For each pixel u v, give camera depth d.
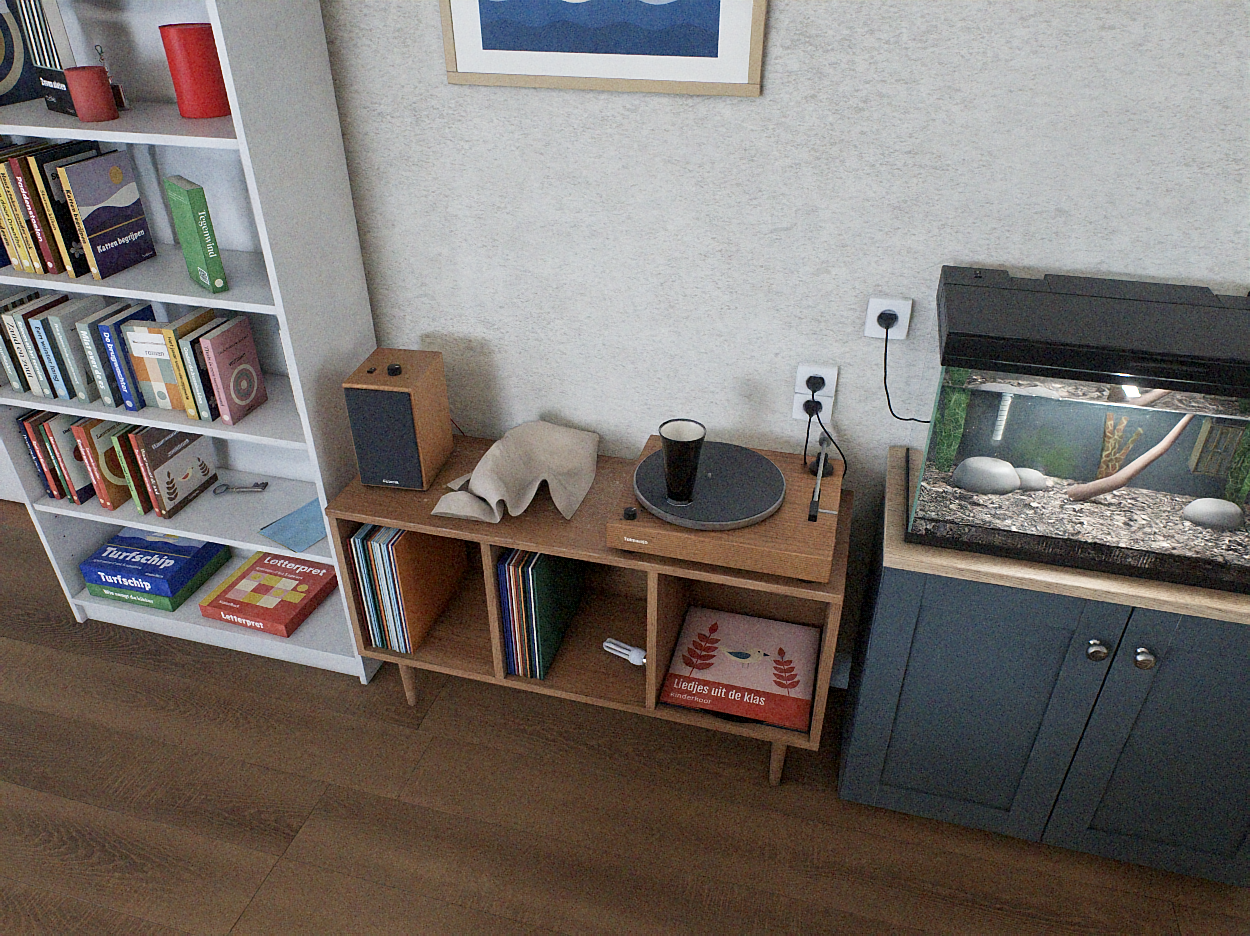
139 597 2.351
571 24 1.576
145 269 1.889
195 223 1.691
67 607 2.497
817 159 1.599
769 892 1.764
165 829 1.888
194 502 2.237
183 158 1.912
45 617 2.461
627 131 1.664
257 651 2.327
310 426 1.841
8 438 2.144
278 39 1.577
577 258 1.825
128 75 1.844
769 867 1.809
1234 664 1.465
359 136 1.815
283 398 2.050
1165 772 1.619
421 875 1.796
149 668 2.293
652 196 1.716
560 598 1.996
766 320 1.785
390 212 1.886
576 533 1.747
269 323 2.082
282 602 2.311
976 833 1.874
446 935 1.690
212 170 1.908
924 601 1.557
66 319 1.937
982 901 1.745
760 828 1.886
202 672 2.280
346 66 1.745
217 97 1.702
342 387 1.938
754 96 1.554
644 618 2.126
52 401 2.040
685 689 1.905
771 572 1.605
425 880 1.786
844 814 1.915
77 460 2.198
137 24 1.779
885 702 1.702
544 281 1.873
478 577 2.260
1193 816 1.655
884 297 1.682
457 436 2.075
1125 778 1.651
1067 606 1.484
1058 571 1.484
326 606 2.365
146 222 1.927
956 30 1.439
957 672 1.628
